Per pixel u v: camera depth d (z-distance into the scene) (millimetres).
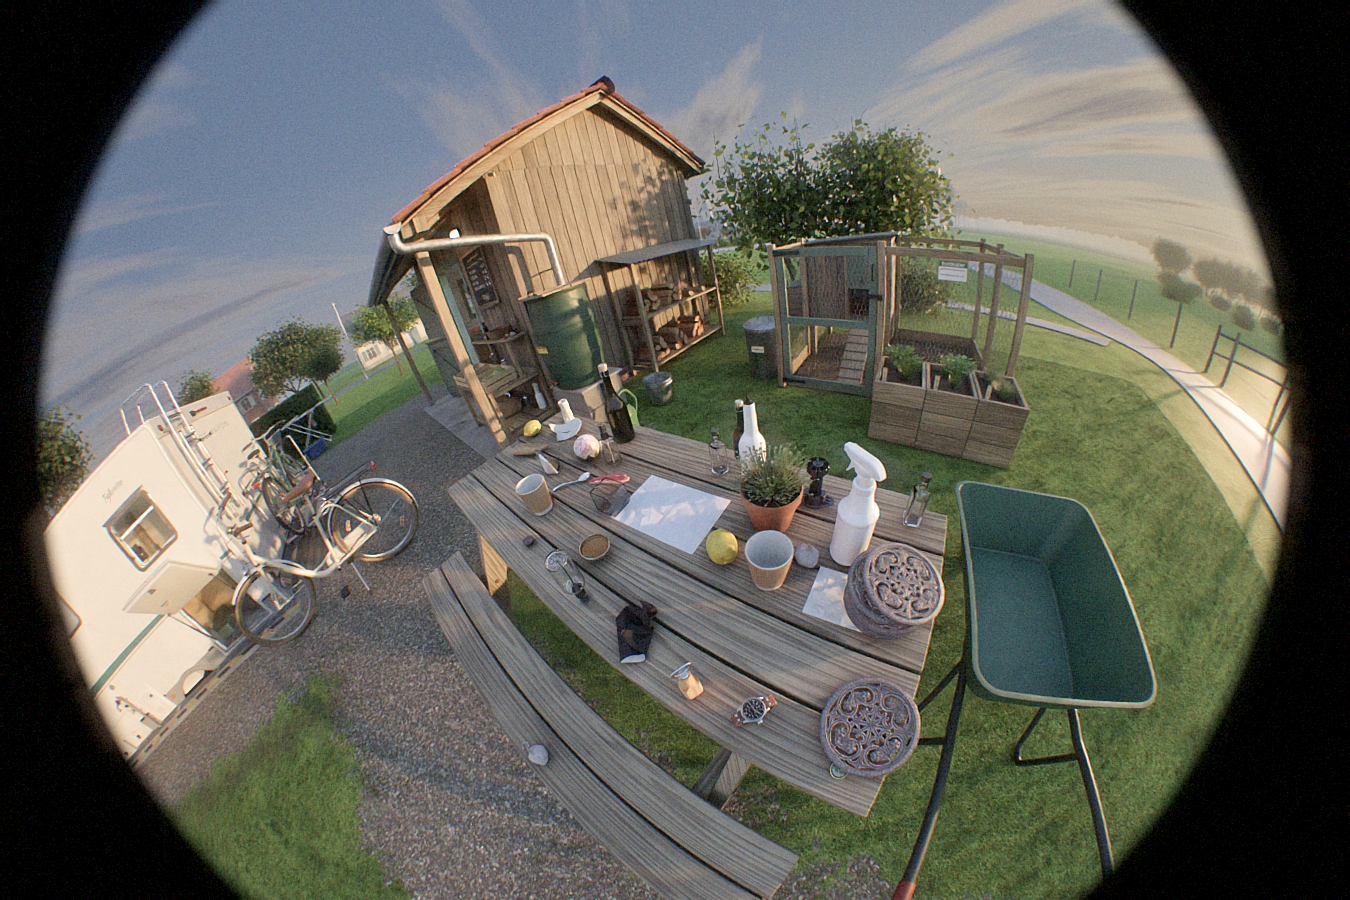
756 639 576
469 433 3681
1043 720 468
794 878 418
